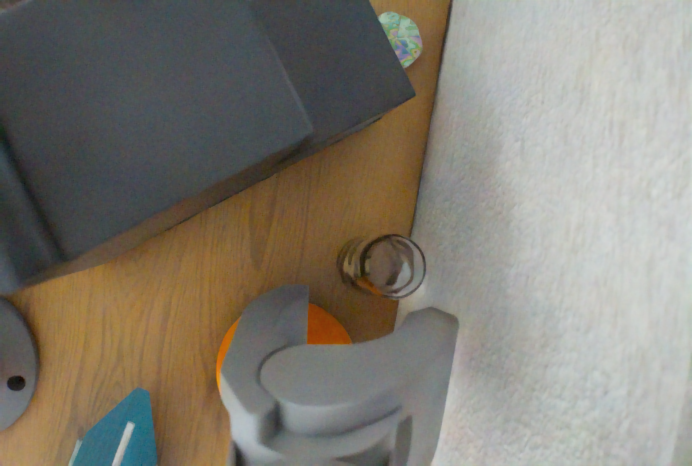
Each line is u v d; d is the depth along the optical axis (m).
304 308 0.276
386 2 0.437
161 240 0.374
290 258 0.405
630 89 0.237
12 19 0.160
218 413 0.384
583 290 0.244
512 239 0.308
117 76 0.173
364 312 0.424
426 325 0.254
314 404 0.186
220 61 0.185
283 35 0.289
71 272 0.236
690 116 0.201
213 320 0.385
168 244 0.375
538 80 0.313
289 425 0.189
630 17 0.244
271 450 0.180
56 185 0.167
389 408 0.203
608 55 0.256
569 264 0.257
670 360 0.189
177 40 0.180
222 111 0.186
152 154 0.178
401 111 0.438
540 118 0.304
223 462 0.383
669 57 0.216
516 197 0.312
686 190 0.198
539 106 0.307
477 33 0.403
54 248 0.159
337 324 0.377
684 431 0.180
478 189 0.357
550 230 0.276
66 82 0.167
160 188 0.179
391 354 0.221
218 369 0.360
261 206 0.399
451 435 0.324
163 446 0.369
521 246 0.298
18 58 0.161
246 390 0.190
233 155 0.187
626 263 0.222
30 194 0.161
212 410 0.382
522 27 0.341
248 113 0.189
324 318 0.369
